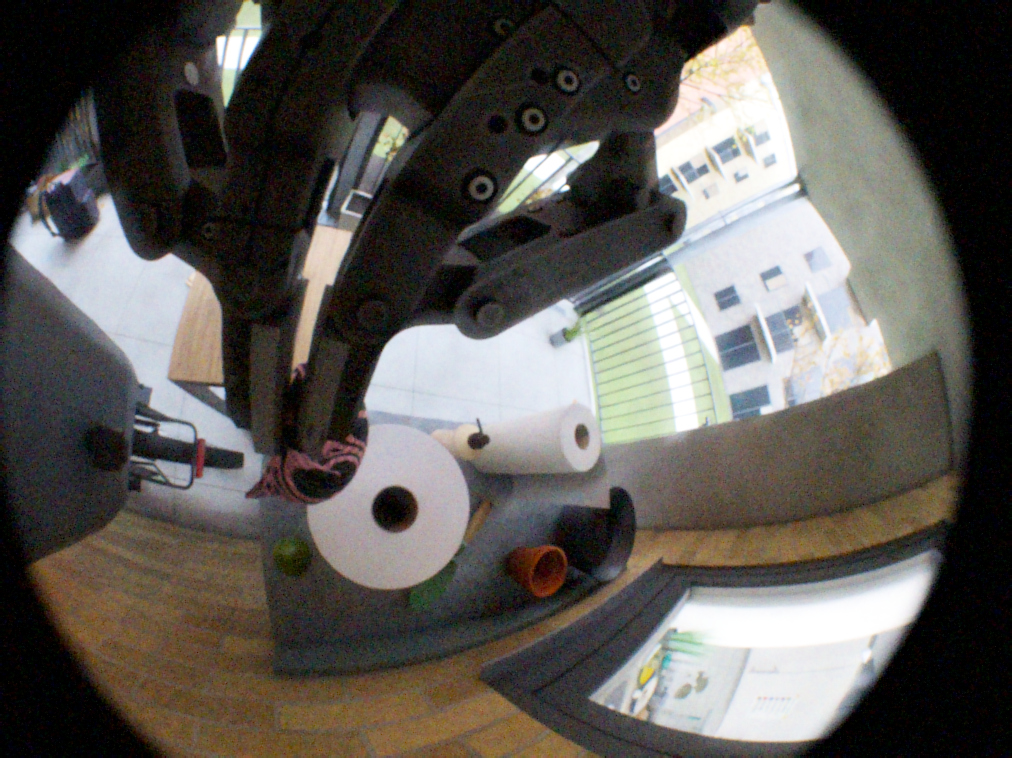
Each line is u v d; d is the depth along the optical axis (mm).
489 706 233
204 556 502
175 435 721
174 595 242
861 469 341
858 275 510
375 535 255
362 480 265
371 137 1004
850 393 448
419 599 450
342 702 196
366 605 407
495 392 1824
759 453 823
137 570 213
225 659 171
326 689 214
